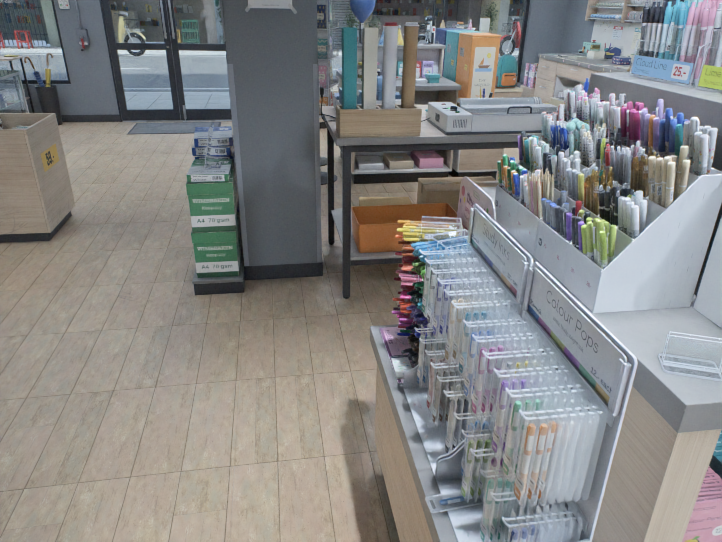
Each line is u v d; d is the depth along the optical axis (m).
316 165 3.152
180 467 2.043
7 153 3.569
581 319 0.887
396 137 2.800
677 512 0.913
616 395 0.798
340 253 3.757
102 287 3.275
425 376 1.486
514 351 0.971
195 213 3.030
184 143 6.442
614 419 0.823
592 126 1.250
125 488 1.955
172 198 4.712
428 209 3.410
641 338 0.945
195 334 2.837
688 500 0.904
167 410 2.319
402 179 5.206
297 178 3.169
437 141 2.840
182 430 2.214
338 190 4.979
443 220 3.454
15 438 2.169
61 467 2.039
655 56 1.223
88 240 3.889
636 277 0.999
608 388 0.825
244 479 1.995
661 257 0.989
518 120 2.881
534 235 1.229
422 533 1.359
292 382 2.496
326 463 2.067
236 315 3.011
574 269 1.072
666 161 0.932
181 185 5.035
